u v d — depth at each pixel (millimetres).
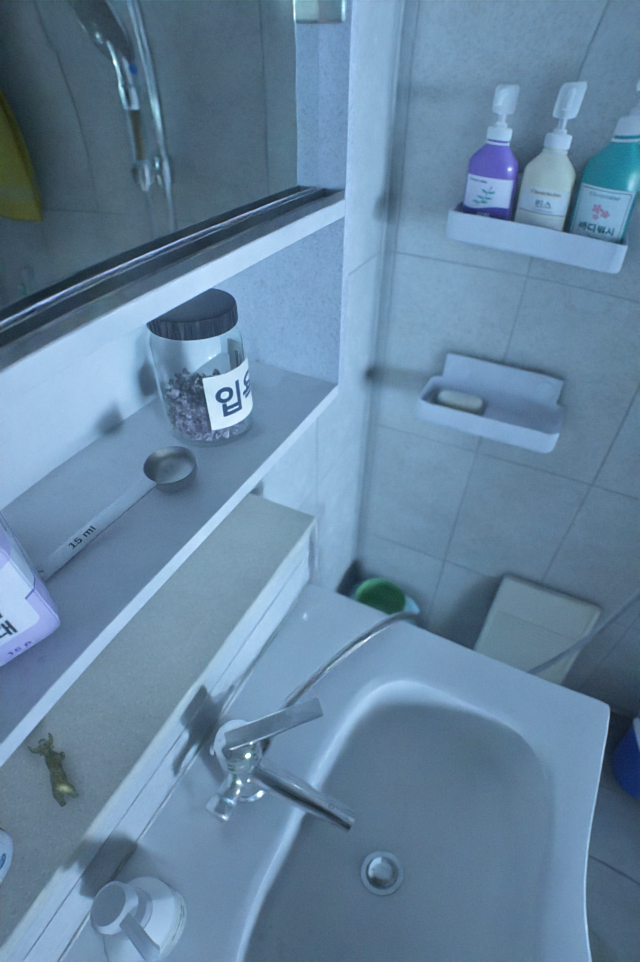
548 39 656
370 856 665
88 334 226
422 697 730
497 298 913
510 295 899
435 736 758
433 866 654
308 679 691
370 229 868
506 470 1137
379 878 632
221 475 417
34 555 350
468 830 687
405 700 744
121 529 370
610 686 1438
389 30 684
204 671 553
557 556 1228
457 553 1377
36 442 394
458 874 644
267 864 547
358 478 1333
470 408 973
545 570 1274
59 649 297
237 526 713
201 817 581
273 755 638
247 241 312
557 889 524
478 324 959
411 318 1011
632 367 877
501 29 668
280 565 662
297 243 453
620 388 911
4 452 370
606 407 946
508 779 696
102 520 361
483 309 937
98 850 480
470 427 962
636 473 1000
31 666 288
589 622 1278
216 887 525
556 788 606
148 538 364
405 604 1442
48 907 432
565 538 1183
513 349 959
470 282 916
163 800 591
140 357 467
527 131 720
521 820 646
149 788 546
